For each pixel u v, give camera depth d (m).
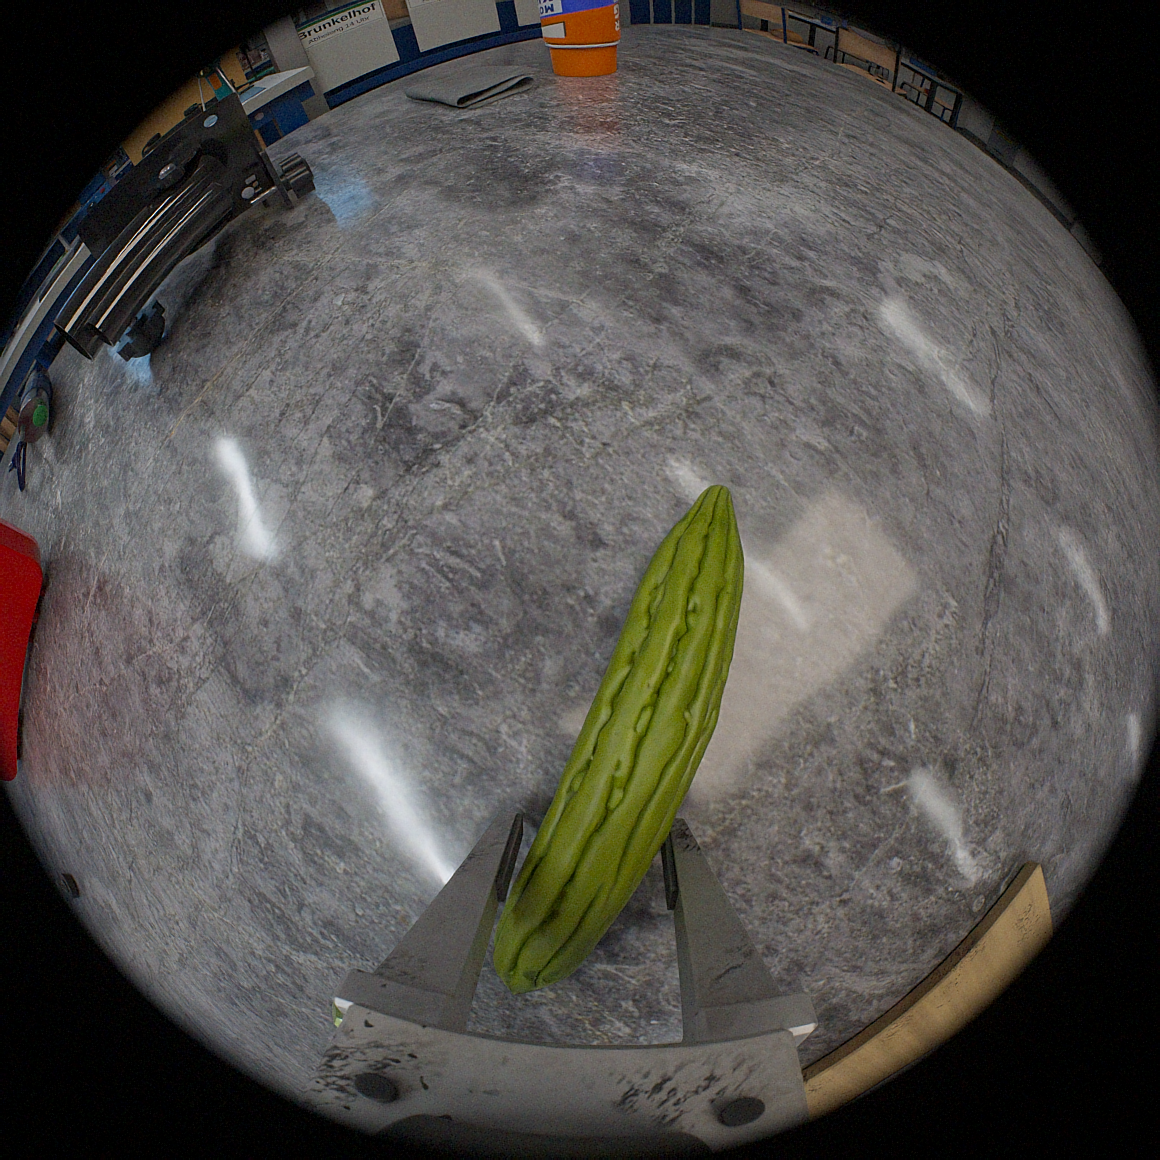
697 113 0.267
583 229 0.219
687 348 0.191
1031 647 0.141
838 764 0.141
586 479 0.177
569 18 0.224
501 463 0.182
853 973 0.112
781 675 0.152
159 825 0.148
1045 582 0.147
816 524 0.165
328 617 0.171
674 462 0.176
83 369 0.267
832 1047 0.097
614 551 0.169
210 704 0.164
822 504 0.167
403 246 0.229
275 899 0.138
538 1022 0.120
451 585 0.170
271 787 0.153
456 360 0.199
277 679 0.165
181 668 0.170
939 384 0.179
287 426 0.198
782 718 0.148
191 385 0.219
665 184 0.230
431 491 0.181
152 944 0.122
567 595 0.166
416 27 0.658
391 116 0.314
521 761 0.151
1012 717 0.134
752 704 0.150
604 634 0.161
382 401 0.196
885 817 0.133
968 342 0.186
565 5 0.205
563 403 0.187
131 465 0.209
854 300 0.195
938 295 0.196
